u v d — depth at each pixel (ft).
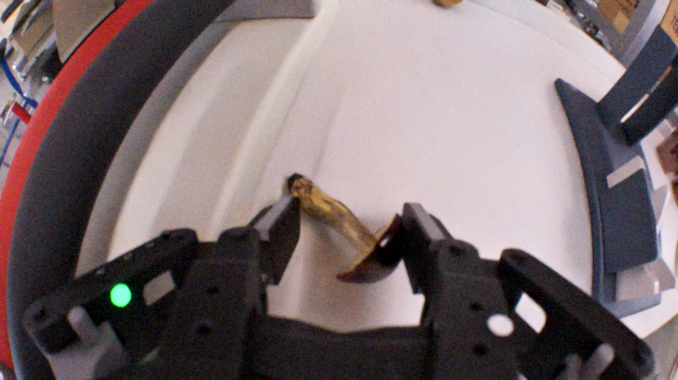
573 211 0.364
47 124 0.176
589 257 0.320
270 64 0.397
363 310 0.331
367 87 0.494
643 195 0.182
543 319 0.291
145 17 0.189
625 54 0.439
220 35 0.460
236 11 0.451
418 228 0.250
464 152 0.426
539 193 0.386
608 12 0.541
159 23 0.202
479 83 0.502
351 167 0.421
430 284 0.205
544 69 0.549
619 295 0.222
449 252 0.188
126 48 0.175
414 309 0.327
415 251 0.253
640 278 0.170
